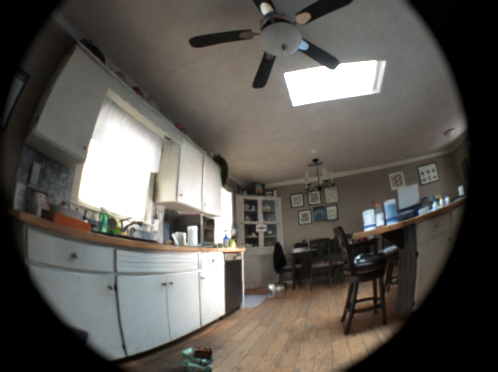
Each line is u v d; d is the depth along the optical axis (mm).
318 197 4794
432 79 1655
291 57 1809
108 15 1203
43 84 1054
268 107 2547
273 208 5110
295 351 1048
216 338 1430
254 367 875
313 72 2578
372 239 3220
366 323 1181
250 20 1447
